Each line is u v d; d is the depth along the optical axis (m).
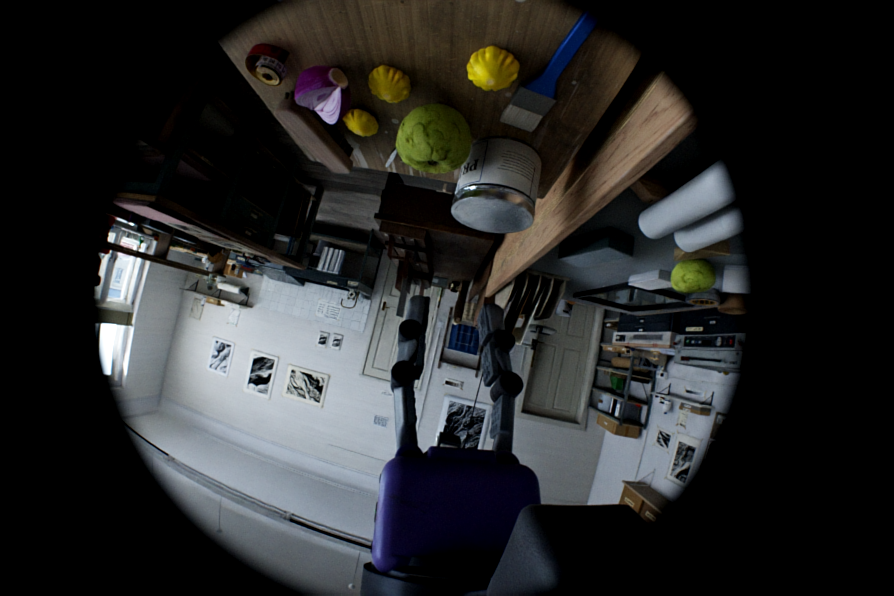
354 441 4.415
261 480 3.719
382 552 0.085
